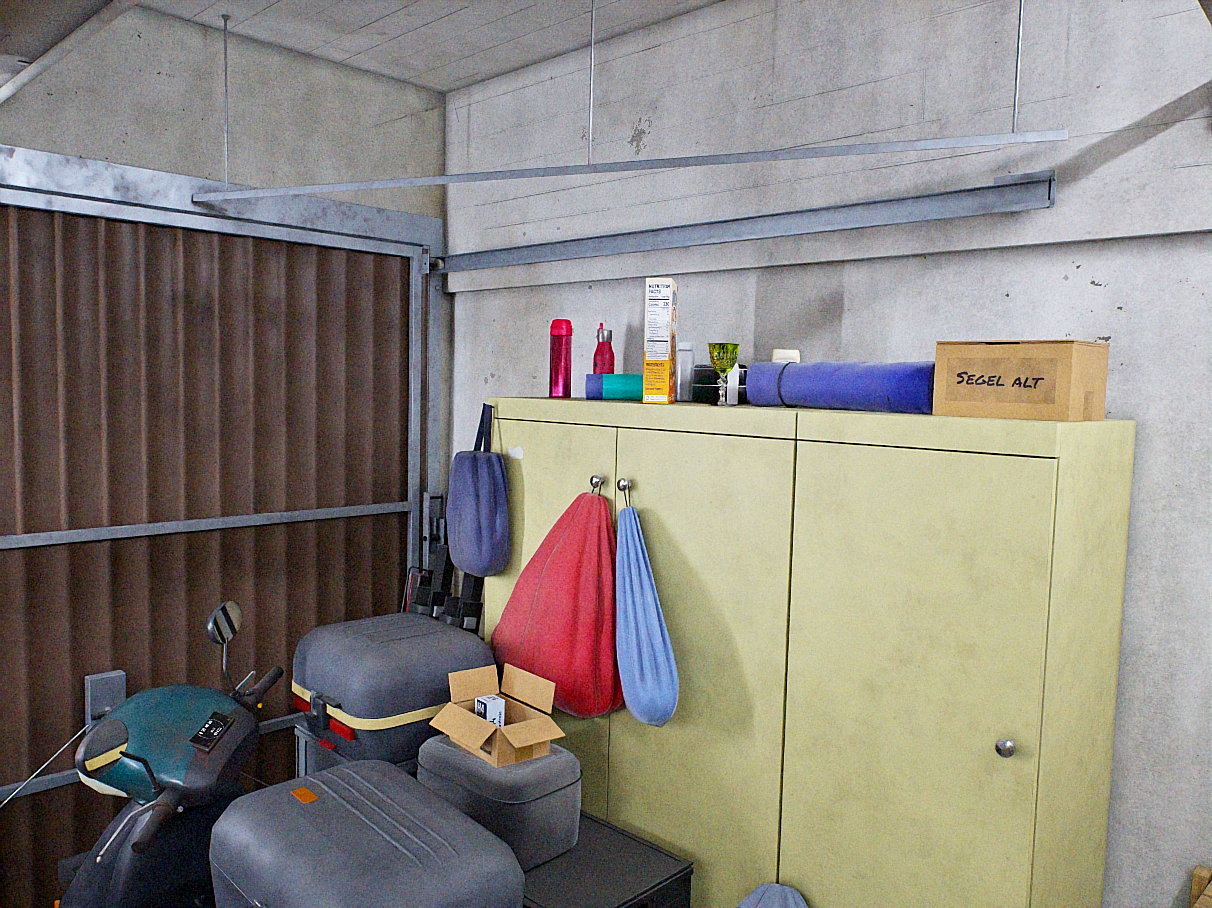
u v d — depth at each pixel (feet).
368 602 11.143
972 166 6.905
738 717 6.937
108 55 8.738
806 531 6.461
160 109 9.096
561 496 8.205
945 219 7.062
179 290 9.335
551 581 7.788
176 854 7.001
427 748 6.995
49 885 8.930
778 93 8.053
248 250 9.807
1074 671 5.793
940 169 7.077
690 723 7.266
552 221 10.133
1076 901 6.161
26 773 8.684
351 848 5.208
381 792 5.798
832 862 6.418
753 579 6.792
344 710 7.217
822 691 6.421
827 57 7.708
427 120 11.232
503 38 9.491
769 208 8.168
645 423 7.476
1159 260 6.174
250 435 9.962
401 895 4.921
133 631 9.300
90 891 7.067
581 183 9.793
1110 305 6.392
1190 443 6.089
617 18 8.886
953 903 5.817
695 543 7.161
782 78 8.019
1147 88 6.082
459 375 11.601
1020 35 6.358
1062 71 6.440
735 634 6.926
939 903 5.882
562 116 9.953
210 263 9.566
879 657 6.108
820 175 7.797
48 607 8.746
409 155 11.093
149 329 9.177
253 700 7.564
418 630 7.879
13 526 8.495
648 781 7.605
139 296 9.088
